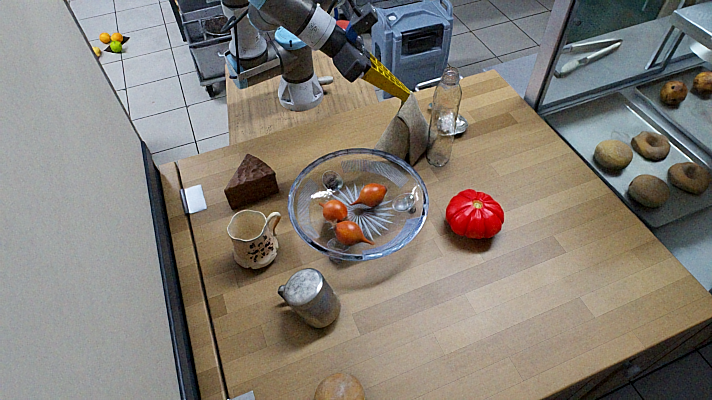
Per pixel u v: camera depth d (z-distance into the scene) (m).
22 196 0.386
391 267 0.865
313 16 0.765
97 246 0.520
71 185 0.503
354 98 1.329
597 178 0.987
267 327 0.798
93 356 0.419
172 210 0.959
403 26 2.269
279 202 0.966
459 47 2.849
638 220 0.918
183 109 2.549
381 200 0.895
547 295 0.823
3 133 0.389
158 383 0.572
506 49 2.826
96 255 0.508
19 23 0.506
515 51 2.814
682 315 0.794
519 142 1.058
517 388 0.726
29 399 0.305
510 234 0.904
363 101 1.320
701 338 1.393
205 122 2.479
